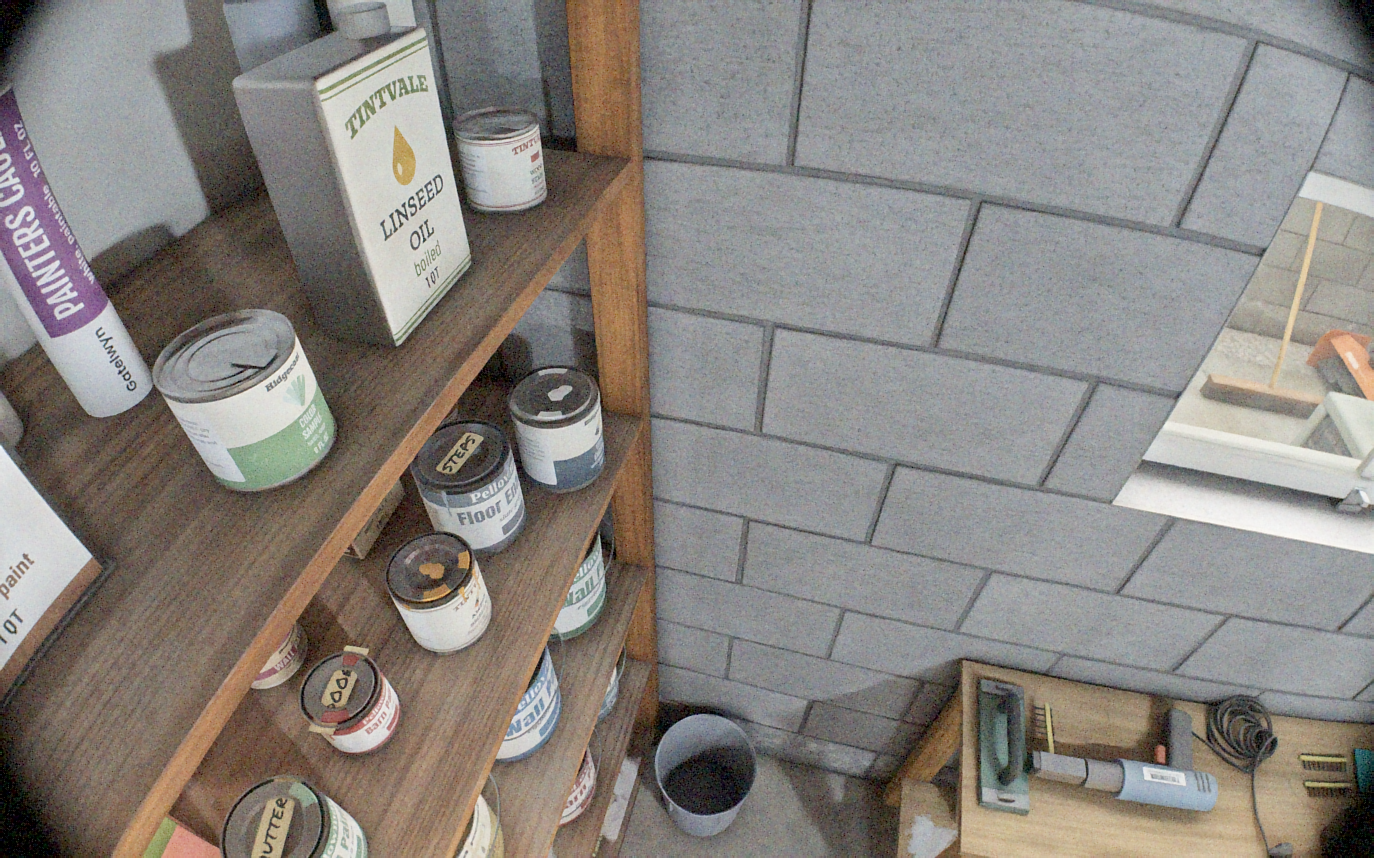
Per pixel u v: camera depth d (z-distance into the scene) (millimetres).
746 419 983
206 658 288
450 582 642
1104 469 876
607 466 892
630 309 838
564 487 850
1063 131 621
